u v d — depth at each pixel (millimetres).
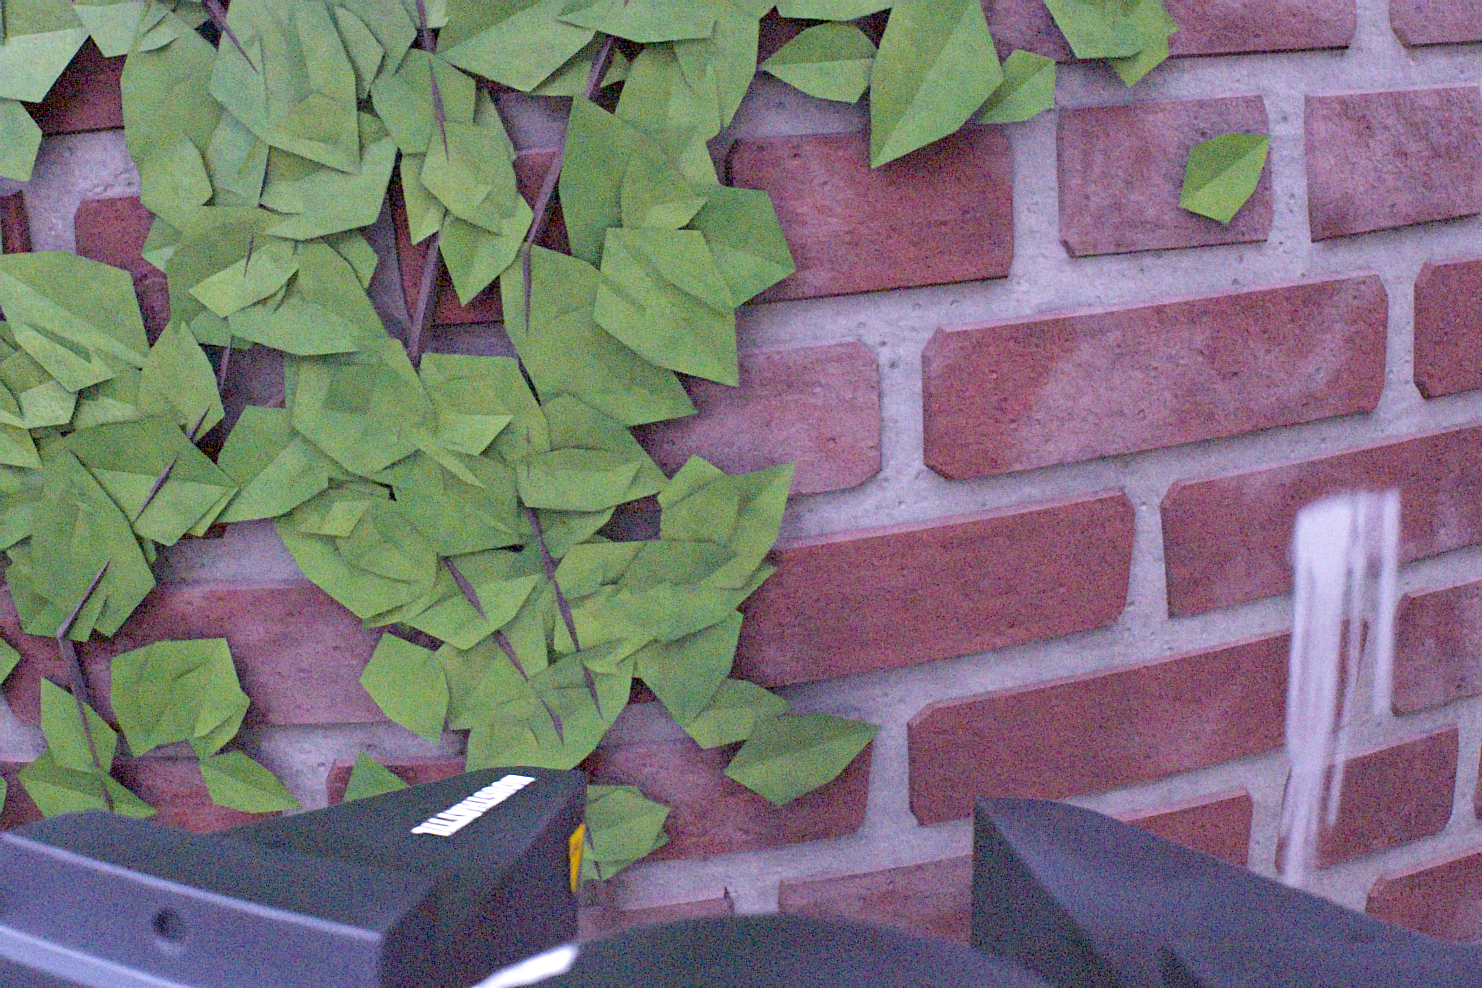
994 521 329
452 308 321
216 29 318
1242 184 325
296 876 67
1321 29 330
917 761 333
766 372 326
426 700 320
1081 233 329
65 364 312
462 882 84
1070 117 328
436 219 315
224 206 313
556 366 317
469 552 319
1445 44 334
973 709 333
